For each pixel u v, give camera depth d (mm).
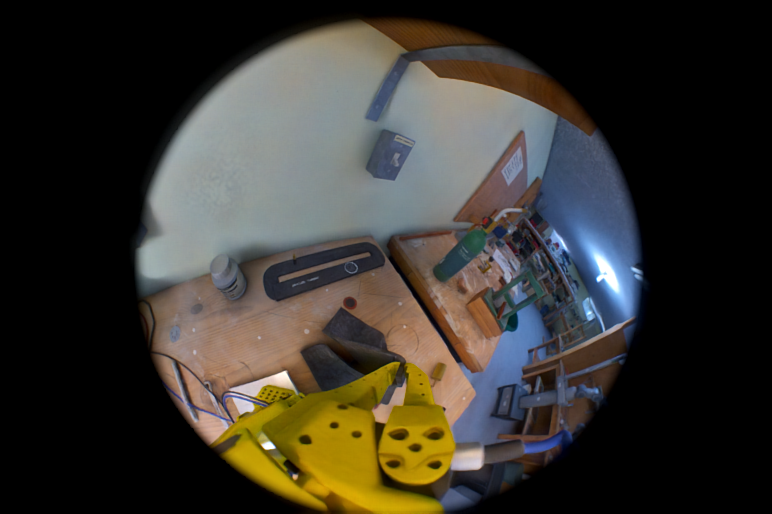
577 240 1310
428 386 62
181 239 90
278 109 85
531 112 187
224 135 60
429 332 367
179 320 87
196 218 102
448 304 482
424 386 62
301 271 322
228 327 167
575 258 2000
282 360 197
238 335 173
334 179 262
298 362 210
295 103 92
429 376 290
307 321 266
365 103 143
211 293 172
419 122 215
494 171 490
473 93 147
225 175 106
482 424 833
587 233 803
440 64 64
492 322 430
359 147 224
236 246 218
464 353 429
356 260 399
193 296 135
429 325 380
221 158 81
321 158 206
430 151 305
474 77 63
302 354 217
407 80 114
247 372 144
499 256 1056
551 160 646
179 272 109
